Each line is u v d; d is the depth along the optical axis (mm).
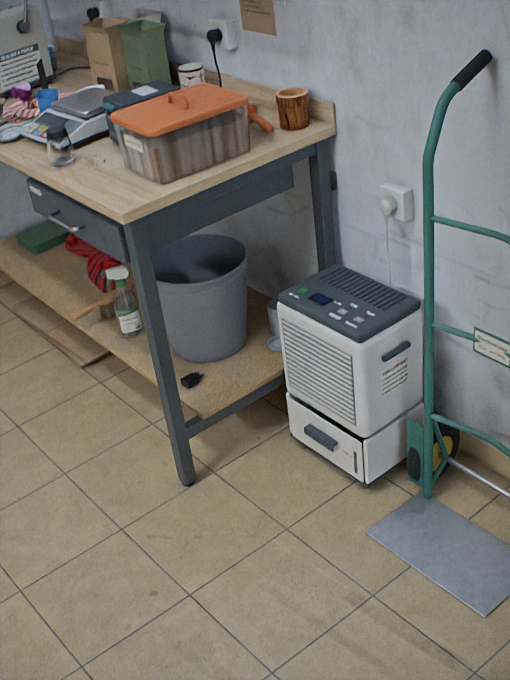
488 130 1950
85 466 2699
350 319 2208
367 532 2325
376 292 2292
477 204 2081
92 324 2965
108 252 2228
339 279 2377
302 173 2572
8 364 3228
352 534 2335
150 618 2181
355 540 2316
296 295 2335
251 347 2735
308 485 2512
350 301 2278
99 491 2597
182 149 2125
